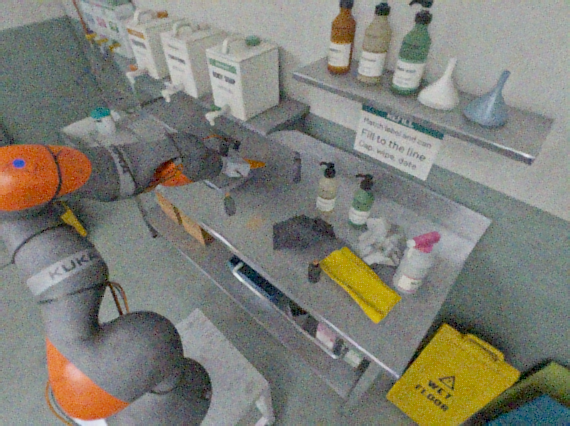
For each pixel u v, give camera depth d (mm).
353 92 834
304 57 1137
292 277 977
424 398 1333
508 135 684
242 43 1075
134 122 1644
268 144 1495
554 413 991
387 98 809
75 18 2356
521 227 942
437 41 818
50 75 2543
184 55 1180
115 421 735
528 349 1183
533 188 858
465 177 977
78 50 2606
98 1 1783
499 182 913
